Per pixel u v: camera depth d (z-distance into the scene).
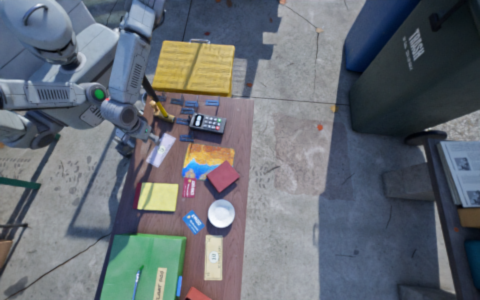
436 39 0.986
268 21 2.133
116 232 0.778
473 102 1.127
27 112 0.699
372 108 1.452
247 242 1.460
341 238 1.462
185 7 2.209
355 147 1.681
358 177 1.601
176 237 0.731
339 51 1.999
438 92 1.074
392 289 1.360
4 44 0.615
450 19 0.923
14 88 0.462
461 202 1.090
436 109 1.231
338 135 1.718
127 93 0.556
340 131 1.729
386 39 1.513
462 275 1.011
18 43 0.640
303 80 1.895
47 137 0.718
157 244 0.682
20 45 0.646
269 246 1.450
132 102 0.586
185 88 1.248
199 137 0.899
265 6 2.203
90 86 0.605
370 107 1.477
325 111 1.790
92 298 1.360
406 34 1.183
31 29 0.463
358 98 1.649
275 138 1.713
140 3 0.519
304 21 2.128
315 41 2.042
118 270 0.659
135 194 0.813
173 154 0.875
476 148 1.178
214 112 0.938
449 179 1.150
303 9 2.183
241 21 2.137
